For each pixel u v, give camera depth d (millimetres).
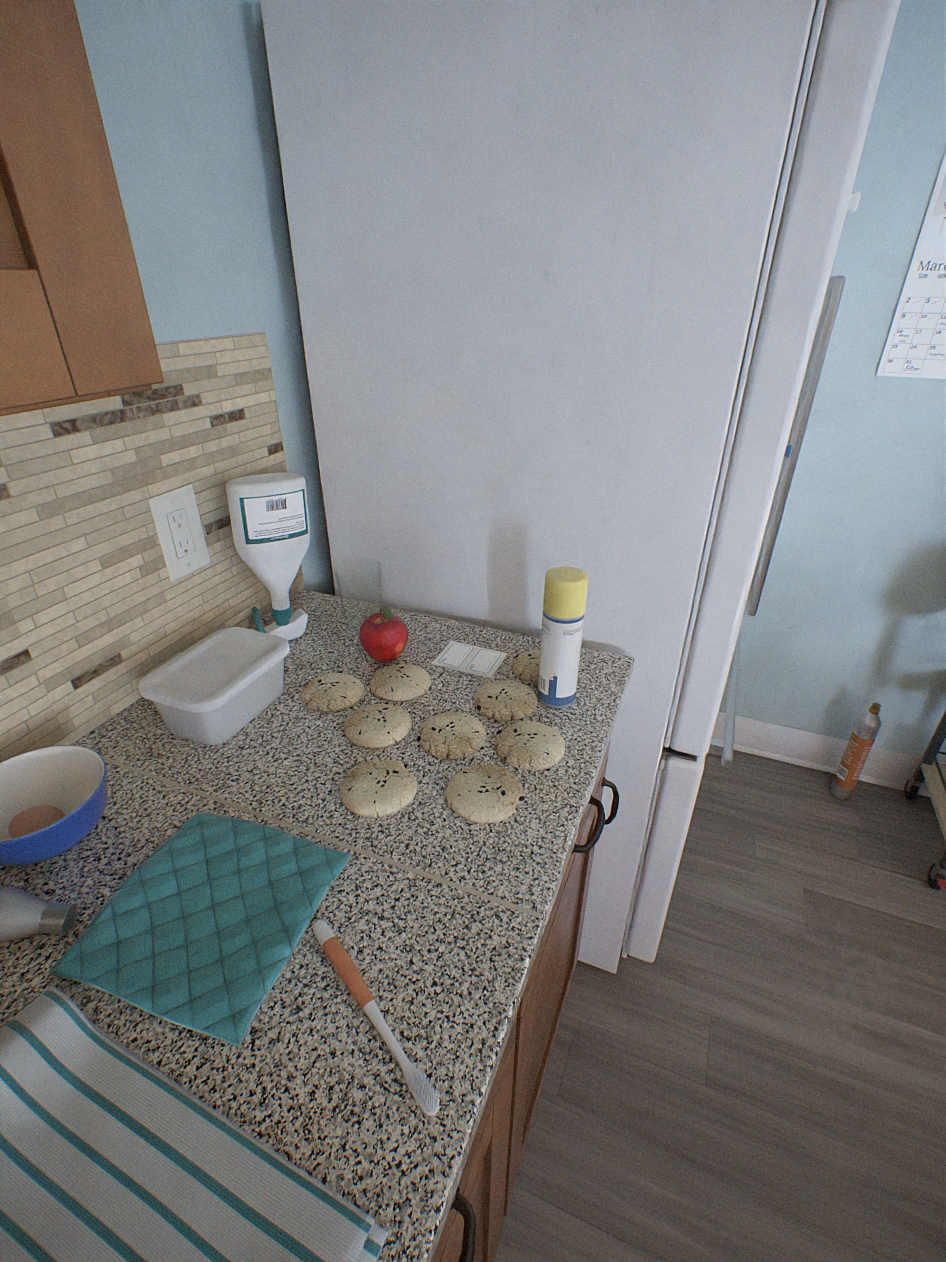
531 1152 1156
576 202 745
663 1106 1222
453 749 763
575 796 710
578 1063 1288
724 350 759
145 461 802
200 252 824
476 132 750
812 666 1930
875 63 599
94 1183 397
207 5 763
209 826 654
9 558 669
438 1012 500
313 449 1129
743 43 626
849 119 623
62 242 358
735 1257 1033
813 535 1750
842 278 984
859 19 589
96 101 361
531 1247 1042
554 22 675
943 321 1423
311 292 927
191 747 779
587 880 1190
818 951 1507
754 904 1619
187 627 924
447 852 639
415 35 728
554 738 779
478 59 716
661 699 1028
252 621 1058
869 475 1629
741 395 778
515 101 721
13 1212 385
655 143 690
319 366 980
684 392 797
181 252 797
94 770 676
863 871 1712
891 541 1682
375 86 768
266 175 902
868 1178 1126
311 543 1180
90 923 555
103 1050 467
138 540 816
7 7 312
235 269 883
